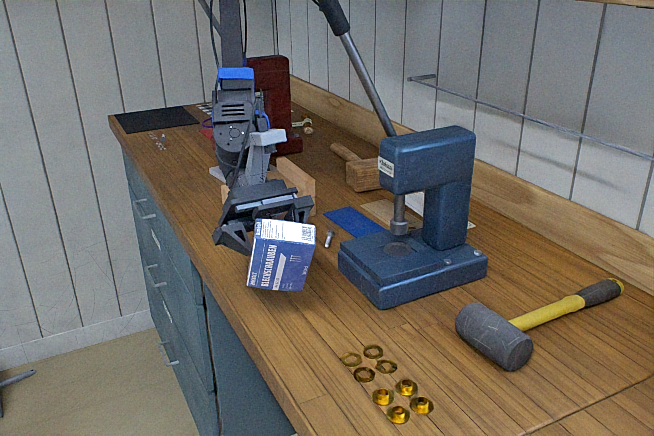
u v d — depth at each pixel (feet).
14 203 6.586
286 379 2.641
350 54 2.837
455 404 2.485
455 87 4.403
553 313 2.910
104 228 7.162
